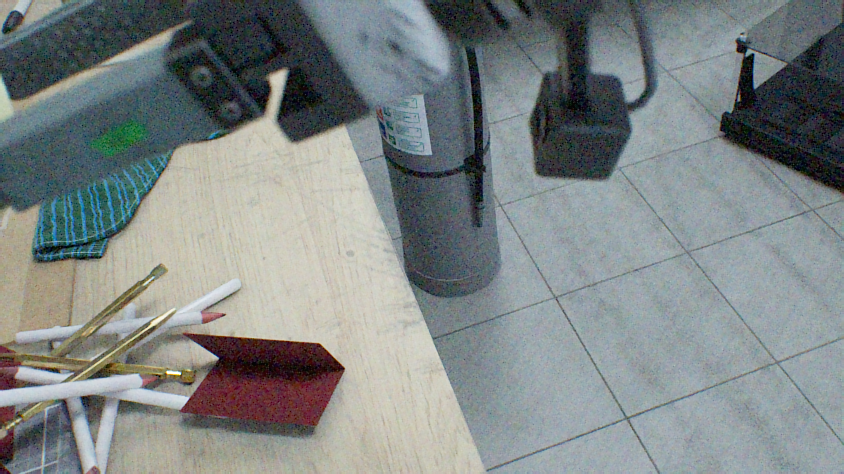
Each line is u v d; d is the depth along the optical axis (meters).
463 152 1.360
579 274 1.608
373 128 2.058
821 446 1.279
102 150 0.173
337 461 0.518
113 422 0.553
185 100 0.163
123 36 0.225
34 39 0.226
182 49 0.154
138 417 0.562
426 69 0.156
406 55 0.154
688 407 1.358
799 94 1.845
